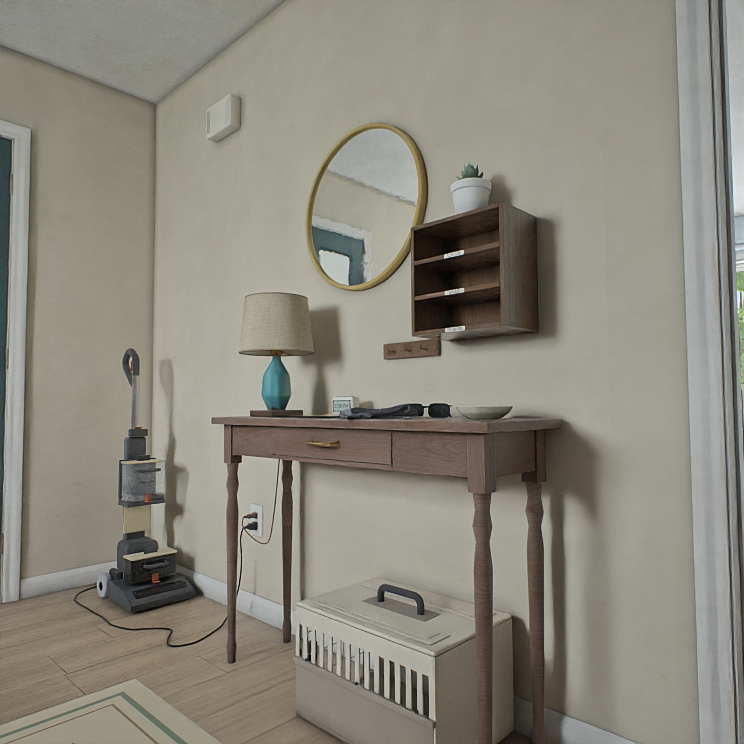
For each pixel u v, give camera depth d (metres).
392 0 1.881
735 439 1.213
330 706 1.467
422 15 1.789
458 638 1.322
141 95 2.978
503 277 1.369
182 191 2.837
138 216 2.976
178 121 2.890
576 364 1.407
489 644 1.210
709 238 1.205
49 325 2.655
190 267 2.757
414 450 1.356
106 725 1.505
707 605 1.181
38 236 2.637
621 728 1.306
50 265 2.668
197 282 2.706
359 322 1.940
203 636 2.098
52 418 2.648
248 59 2.464
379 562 1.841
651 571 1.272
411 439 1.363
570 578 1.400
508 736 1.439
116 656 1.934
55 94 2.713
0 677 1.788
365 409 1.479
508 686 1.448
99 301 2.819
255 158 2.403
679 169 1.259
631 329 1.319
